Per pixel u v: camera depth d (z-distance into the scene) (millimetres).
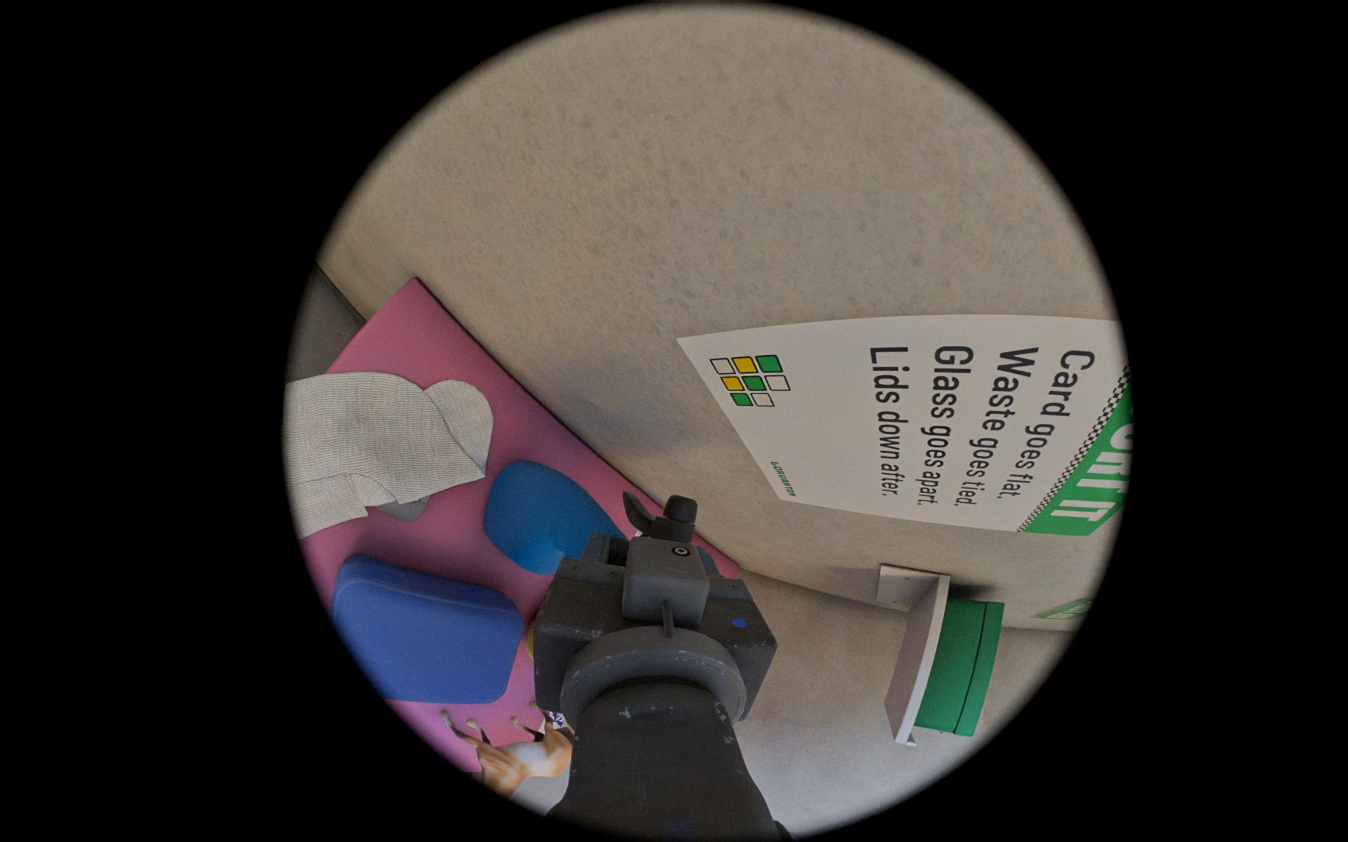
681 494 457
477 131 96
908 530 263
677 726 69
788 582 824
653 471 418
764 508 363
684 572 117
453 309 267
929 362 120
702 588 113
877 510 253
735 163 89
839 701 578
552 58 65
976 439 140
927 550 285
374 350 211
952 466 166
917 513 229
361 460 188
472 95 79
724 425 241
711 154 89
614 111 83
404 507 230
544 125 91
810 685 633
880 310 114
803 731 561
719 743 63
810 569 565
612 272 154
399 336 231
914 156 64
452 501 288
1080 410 91
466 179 124
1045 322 78
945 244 81
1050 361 86
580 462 431
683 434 283
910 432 160
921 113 53
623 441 367
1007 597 320
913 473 189
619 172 105
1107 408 80
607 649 88
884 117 59
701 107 75
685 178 100
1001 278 78
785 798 451
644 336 190
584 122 88
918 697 249
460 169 118
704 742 64
